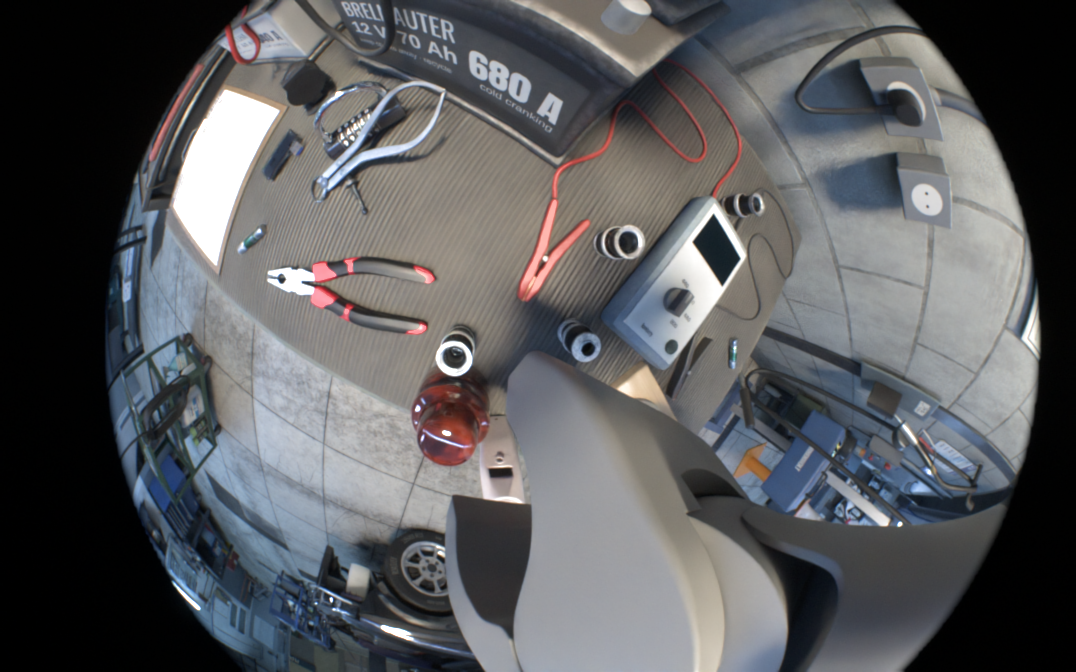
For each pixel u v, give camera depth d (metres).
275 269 0.149
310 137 0.124
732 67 0.172
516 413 0.077
